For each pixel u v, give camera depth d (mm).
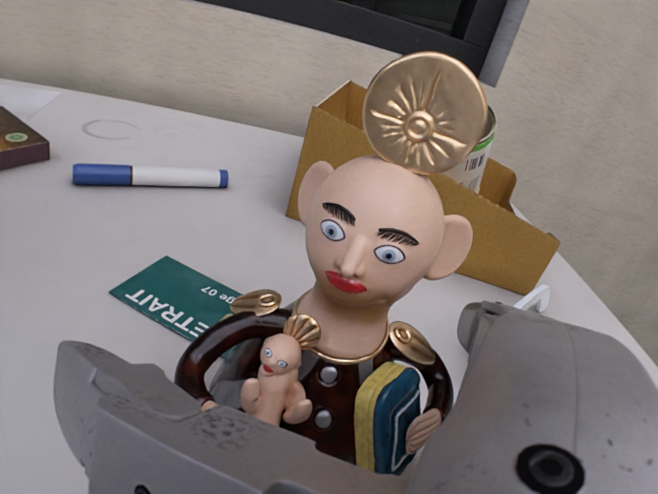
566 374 61
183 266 282
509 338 76
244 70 575
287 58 573
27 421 161
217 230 335
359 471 68
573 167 703
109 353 97
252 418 80
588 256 815
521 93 626
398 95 109
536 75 613
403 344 145
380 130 114
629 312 923
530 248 358
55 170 343
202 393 123
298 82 592
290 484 60
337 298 118
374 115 113
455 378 263
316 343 125
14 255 243
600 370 62
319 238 116
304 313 137
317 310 133
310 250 120
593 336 82
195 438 66
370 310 127
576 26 575
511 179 523
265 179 443
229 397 141
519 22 574
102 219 303
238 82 583
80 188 330
